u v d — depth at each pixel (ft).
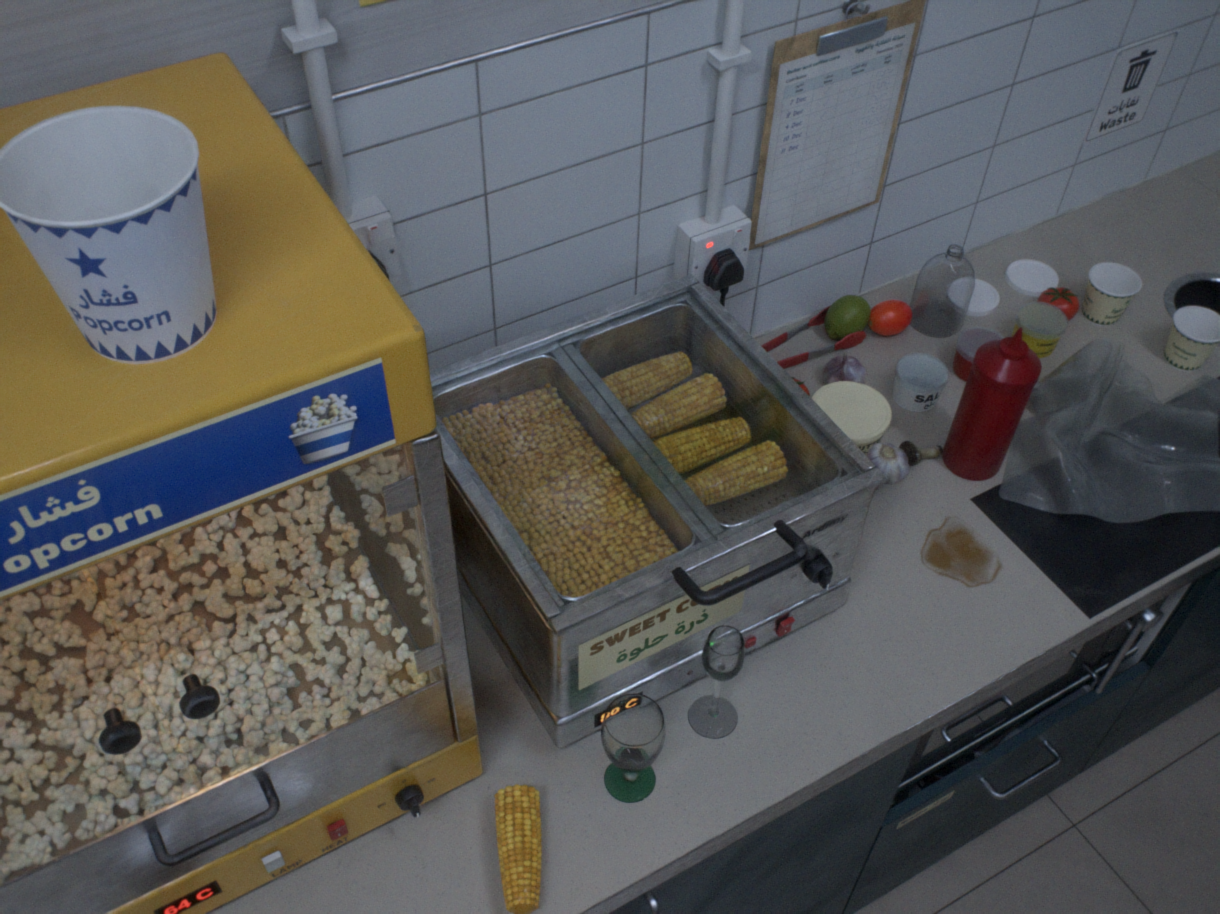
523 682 4.386
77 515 2.495
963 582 4.918
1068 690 6.133
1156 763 7.678
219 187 2.949
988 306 5.980
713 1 4.301
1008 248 6.309
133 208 2.601
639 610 3.919
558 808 4.252
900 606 4.837
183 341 2.552
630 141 4.555
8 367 2.538
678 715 4.499
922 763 5.654
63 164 2.478
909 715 4.521
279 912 3.995
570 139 4.398
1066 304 5.831
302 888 4.048
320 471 2.777
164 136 2.468
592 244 4.827
